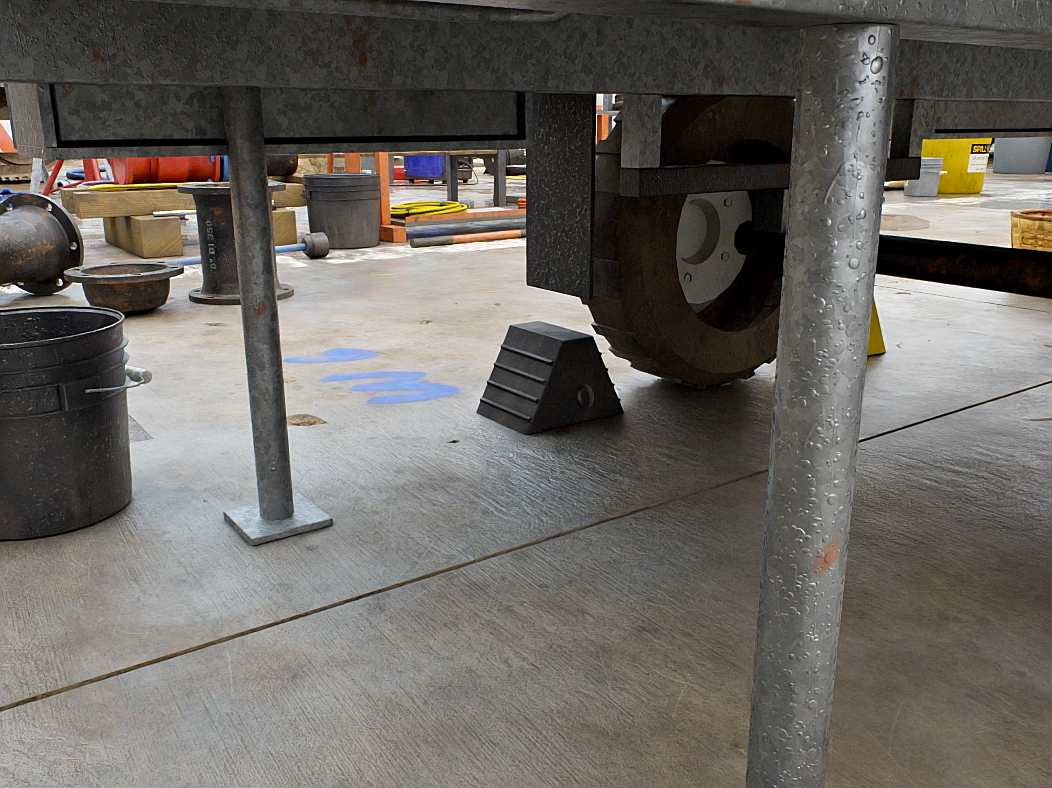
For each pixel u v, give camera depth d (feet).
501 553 3.442
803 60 1.296
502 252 11.368
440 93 3.872
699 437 4.671
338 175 12.344
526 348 4.913
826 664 1.508
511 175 27.850
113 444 3.700
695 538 3.537
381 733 2.414
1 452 3.410
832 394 1.370
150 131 3.261
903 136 5.453
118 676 2.668
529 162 4.921
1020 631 2.883
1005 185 22.850
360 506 3.846
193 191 7.911
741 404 5.214
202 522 3.698
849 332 1.350
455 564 3.337
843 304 1.334
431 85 3.572
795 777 1.557
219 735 2.409
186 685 2.624
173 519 3.727
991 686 2.604
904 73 5.225
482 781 2.236
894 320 7.398
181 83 3.057
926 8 1.248
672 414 5.041
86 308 3.974
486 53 3.678
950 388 5.509
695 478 4.133
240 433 4.760
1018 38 1.478
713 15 1.142
